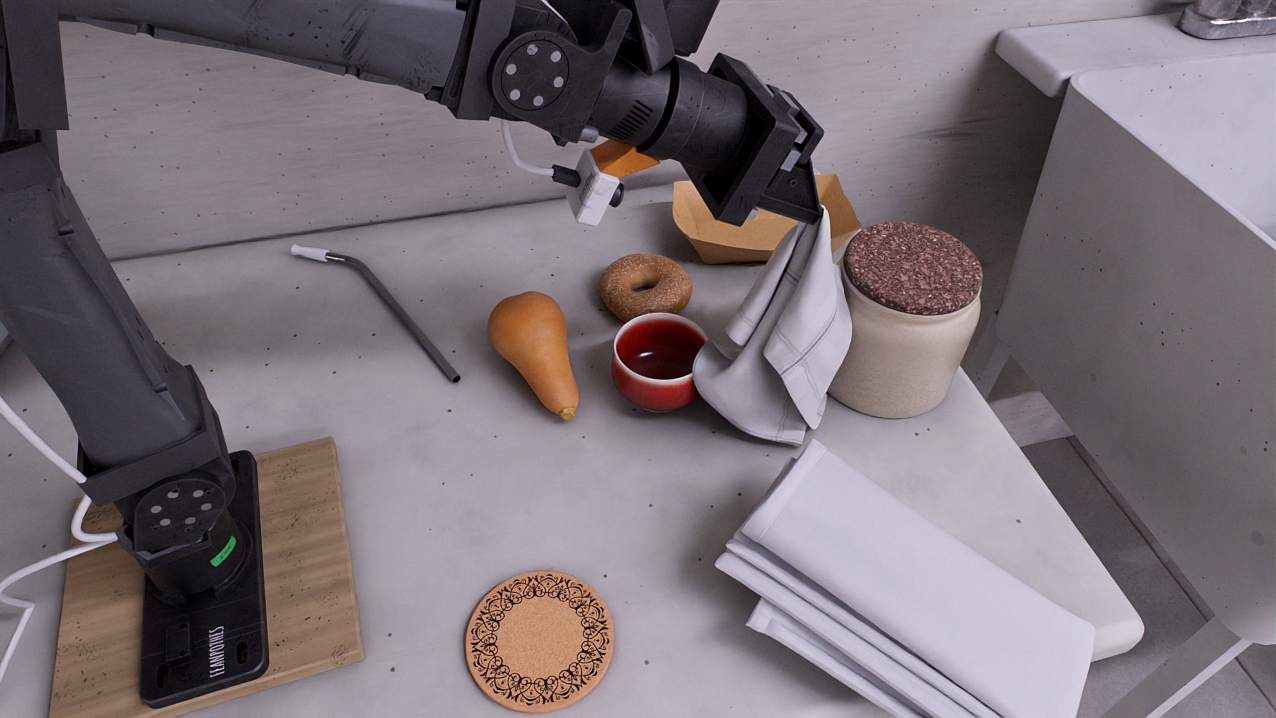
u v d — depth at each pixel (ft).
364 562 1.984
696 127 1.618
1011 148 3.504
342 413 2.307
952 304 2.058
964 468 2.203
